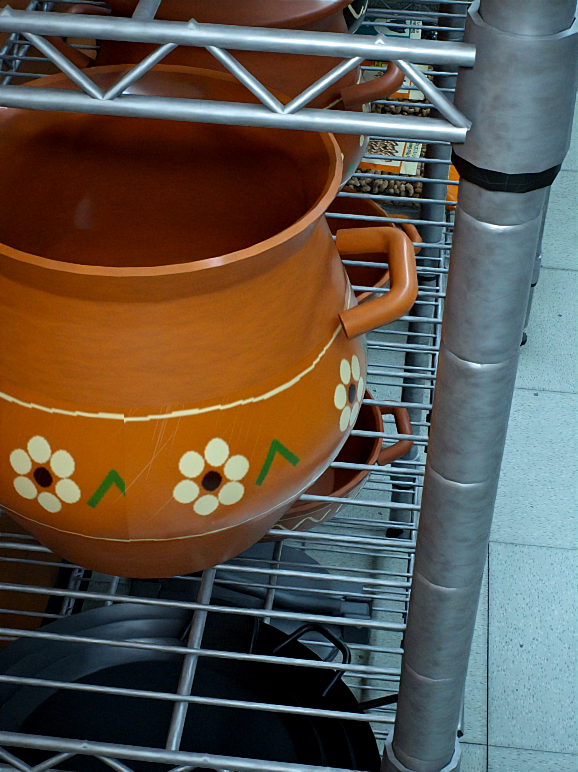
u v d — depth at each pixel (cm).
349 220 138.2
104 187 67.8
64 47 80.4
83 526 57.7
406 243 61.8
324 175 57.9
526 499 179.4
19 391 55.6
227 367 55.2
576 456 186.0
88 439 55.3
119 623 102.5
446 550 48.9
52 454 55.8
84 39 143.8
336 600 139.0
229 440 56.1
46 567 148.5
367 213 136.1
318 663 61.2
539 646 160.7
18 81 121.3
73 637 61.9
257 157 63.8
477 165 39.0
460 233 41.4
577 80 38.5
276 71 75.8
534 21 36.4
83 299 53.2
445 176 140.1
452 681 53.5
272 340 56.1
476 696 154.9
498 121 38.0
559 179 240.6
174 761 57.7
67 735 95.5
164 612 104.3
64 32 37.6
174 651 61.6
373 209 135.3
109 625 102.3
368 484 180.7
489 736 150.8
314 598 139.1
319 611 139.1
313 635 138.5
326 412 59.1
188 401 55.0
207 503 57.0
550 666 158.5
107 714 97.0
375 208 135.0
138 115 39.0
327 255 59.2
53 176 65.5
